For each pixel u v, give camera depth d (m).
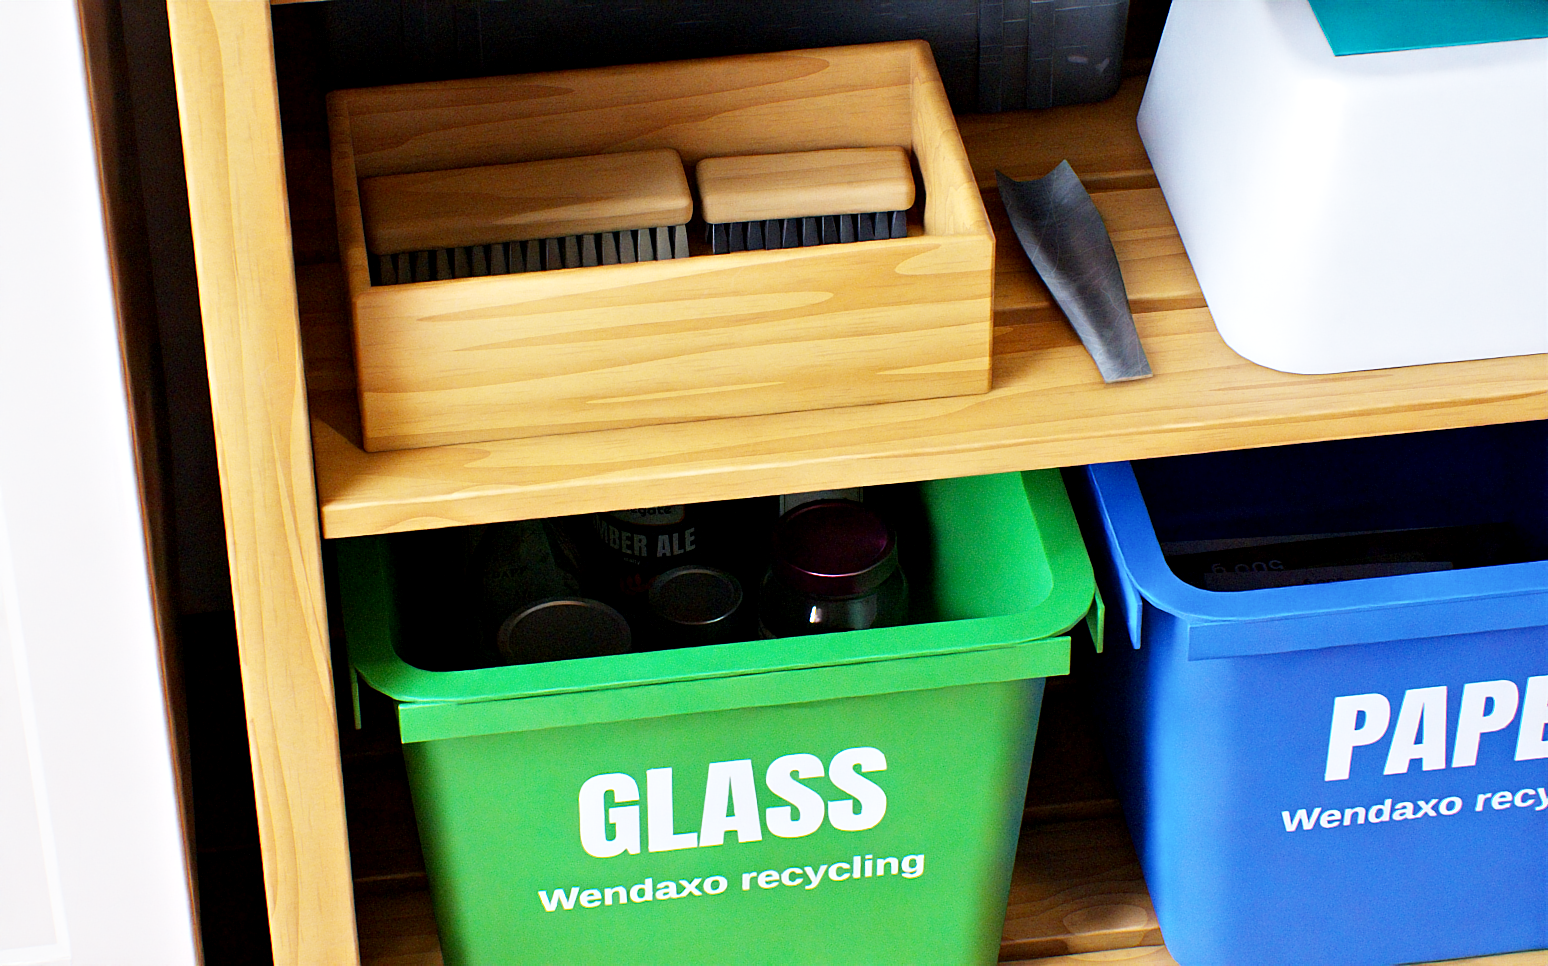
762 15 2.046
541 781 2.017
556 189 1.972
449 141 1.990
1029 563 2.065
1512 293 1.923
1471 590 2.004
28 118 1.718
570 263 1.979
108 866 1.964
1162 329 1.959
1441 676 2.059
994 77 2.082
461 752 1.997
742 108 2.002
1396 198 1.892
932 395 1.916
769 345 1.887
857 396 1.911
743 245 1.996
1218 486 2.486
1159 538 2.480
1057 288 1.978
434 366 1.867
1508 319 1.929
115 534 1.850
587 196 1.967
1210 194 1.974
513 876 2.057
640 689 1.963
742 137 2.012
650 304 1.864
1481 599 2.004
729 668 1.965
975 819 2.078
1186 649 1.998
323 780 1.948
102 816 1.945
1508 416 1.925
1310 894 2.151
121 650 1.889
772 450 1.889
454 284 1.846
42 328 1.780
